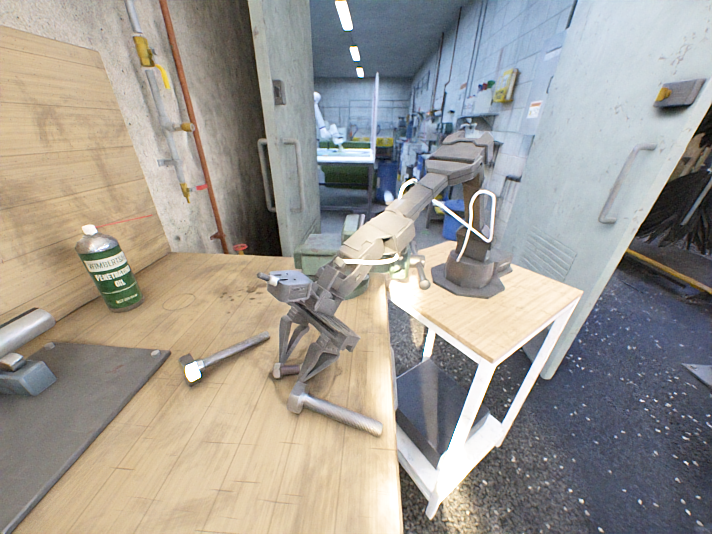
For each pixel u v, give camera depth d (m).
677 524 0.951
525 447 1.176
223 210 1.185
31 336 0.390
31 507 0.274
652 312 2.050
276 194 1.088
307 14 1.302
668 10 0.927
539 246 1.561
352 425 0.346
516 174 2.504
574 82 1.352
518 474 1.084
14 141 0.459
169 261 0.778
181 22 0.881
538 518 0.962
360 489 0.293
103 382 0.400
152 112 0.783
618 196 1.081
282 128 1.028
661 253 3.025
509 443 1.190
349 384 0.412
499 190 2.823
